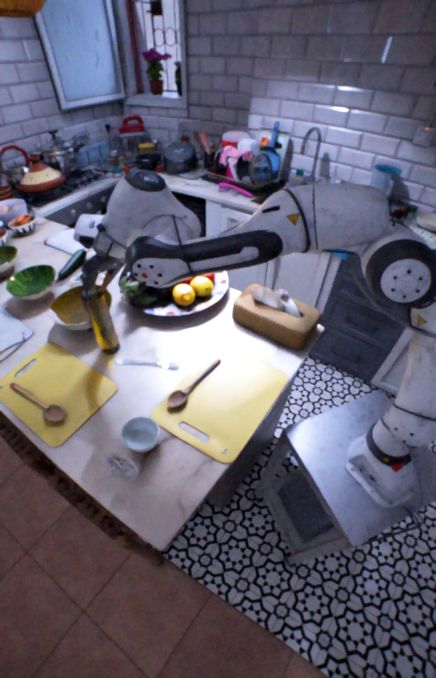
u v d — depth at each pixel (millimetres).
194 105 2005
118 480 698
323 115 1552
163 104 2092
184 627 1158
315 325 958
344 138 1576
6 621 1148
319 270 1691
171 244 495
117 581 1272
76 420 796
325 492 799
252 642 1123
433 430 523
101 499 667
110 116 2290
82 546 1368
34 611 1175
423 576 1266
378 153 1534
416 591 1228
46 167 1677
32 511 1466
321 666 1070
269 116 1717
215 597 1239
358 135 1526
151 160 2024
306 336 927
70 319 1023
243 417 809
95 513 893
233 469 1116
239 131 1841
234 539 1412
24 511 1462
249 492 1569
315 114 1570
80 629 1140
